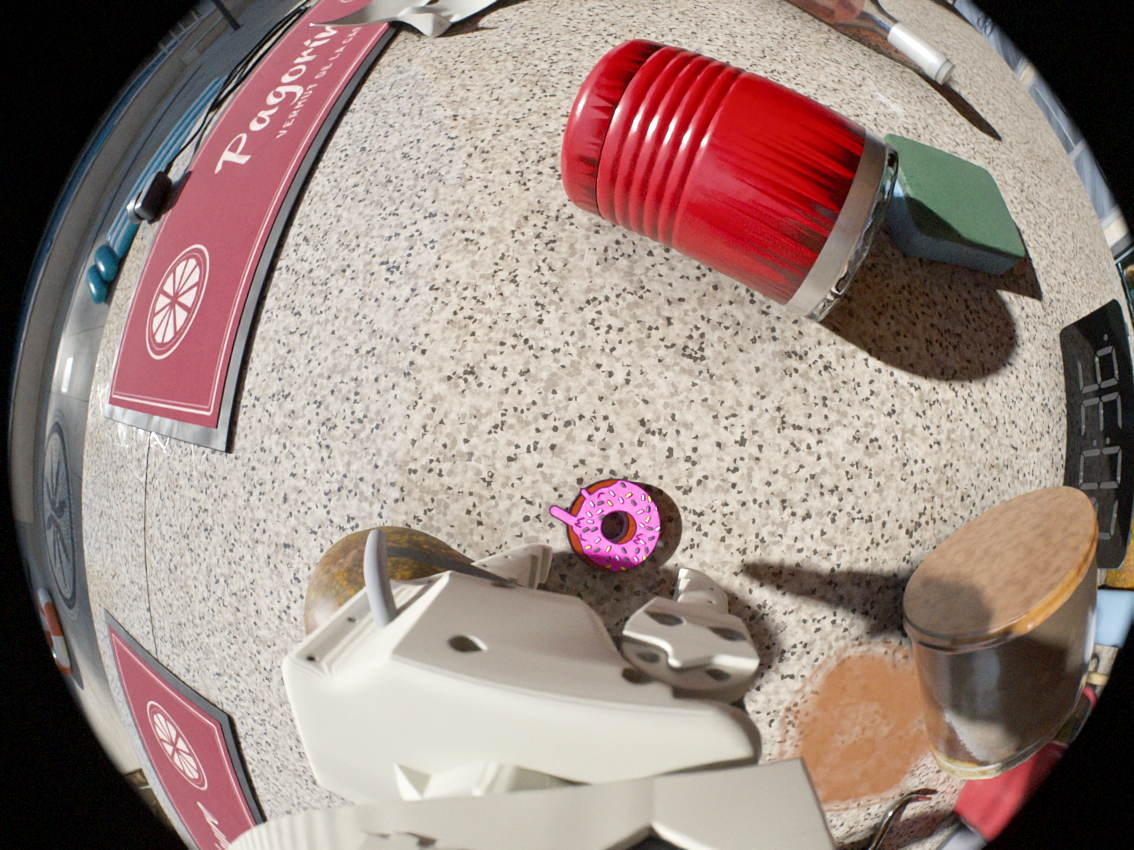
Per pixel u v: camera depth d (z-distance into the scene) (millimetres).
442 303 207
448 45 242
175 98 1918
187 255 233
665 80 122
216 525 204
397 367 205
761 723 169
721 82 119
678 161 131
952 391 181
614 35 230
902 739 157
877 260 194
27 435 1436
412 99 233
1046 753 84
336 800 175
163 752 179
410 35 250
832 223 121
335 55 253
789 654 173
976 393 180
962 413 179
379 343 208
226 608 196
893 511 177
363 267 215
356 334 210
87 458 229
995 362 180
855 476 181
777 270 144
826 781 159
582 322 200
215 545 202
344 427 203
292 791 177
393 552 90
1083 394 149
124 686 191
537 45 233
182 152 273
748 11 230
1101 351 126
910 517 176
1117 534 94
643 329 198
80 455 1362
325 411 205
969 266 185
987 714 86
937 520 174
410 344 206
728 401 191
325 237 221
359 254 217
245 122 253
